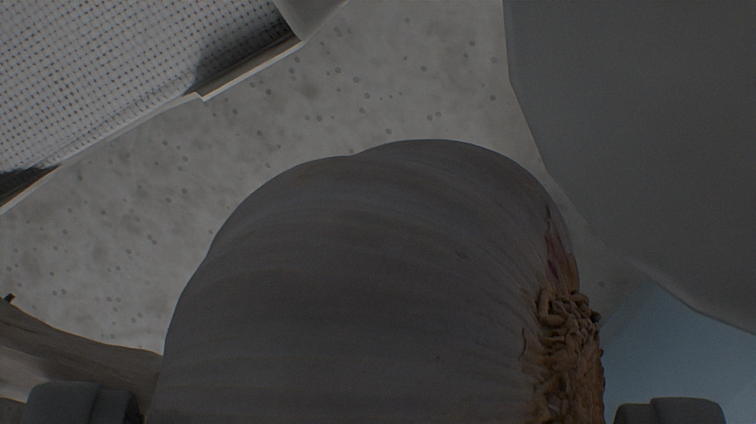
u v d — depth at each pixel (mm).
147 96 414
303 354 213
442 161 237
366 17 427
